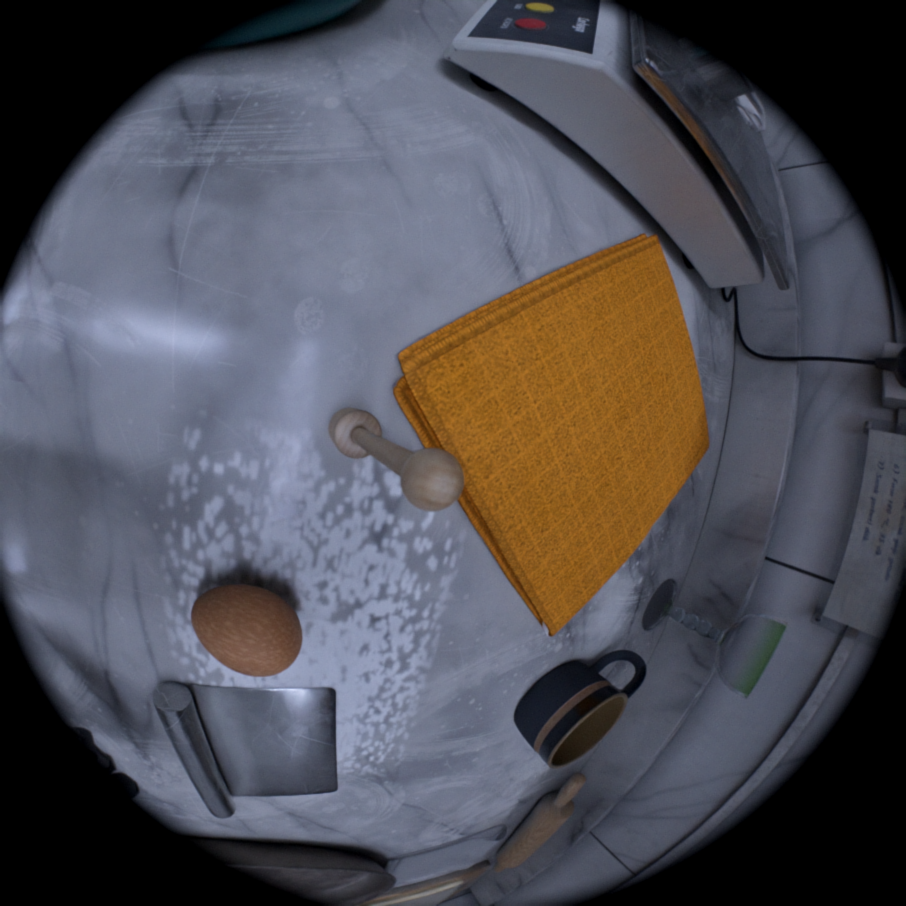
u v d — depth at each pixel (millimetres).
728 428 344
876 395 185
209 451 132
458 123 152
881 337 172
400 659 193
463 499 182
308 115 117
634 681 247
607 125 144
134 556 118
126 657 116
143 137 80
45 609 89
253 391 137
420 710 208
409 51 125
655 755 300
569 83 121
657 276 220
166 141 88
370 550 173
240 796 151
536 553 204
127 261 97
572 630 266
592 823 315
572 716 212
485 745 252
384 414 166
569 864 321
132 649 118
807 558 247
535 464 192
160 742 123
